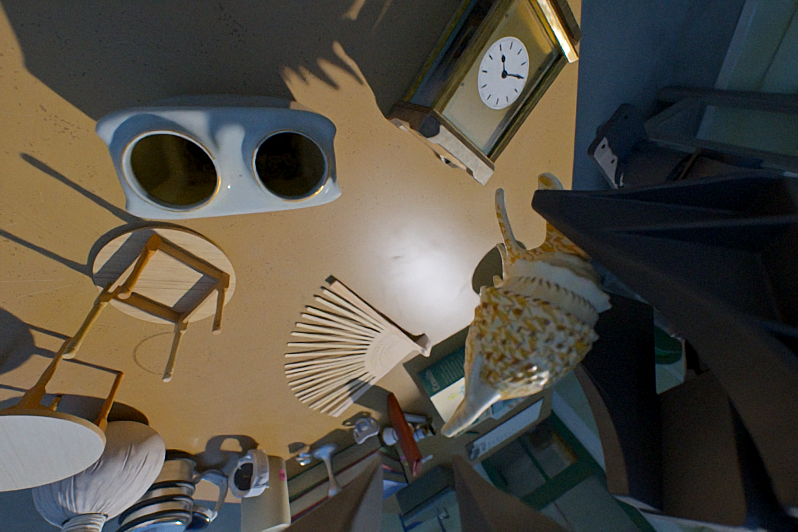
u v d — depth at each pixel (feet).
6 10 0.412
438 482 2.785
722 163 0.862
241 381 1.081
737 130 4.044
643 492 0.343
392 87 0.707
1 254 0.576
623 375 0.430
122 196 0.610
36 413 0.564
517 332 0.346
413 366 1.517
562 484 7.292
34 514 4.325
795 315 0.225
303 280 0.932
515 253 0.532
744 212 0.315
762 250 0.275
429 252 1.085
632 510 6.481
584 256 0.409
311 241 0.864
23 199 0.543
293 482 1.710
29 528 4.464
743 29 3.402
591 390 0.440
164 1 0.475
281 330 1.015
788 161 2.729
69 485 0.744
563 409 8.382
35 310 0.662
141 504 0.976
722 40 3.639
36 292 0.642
